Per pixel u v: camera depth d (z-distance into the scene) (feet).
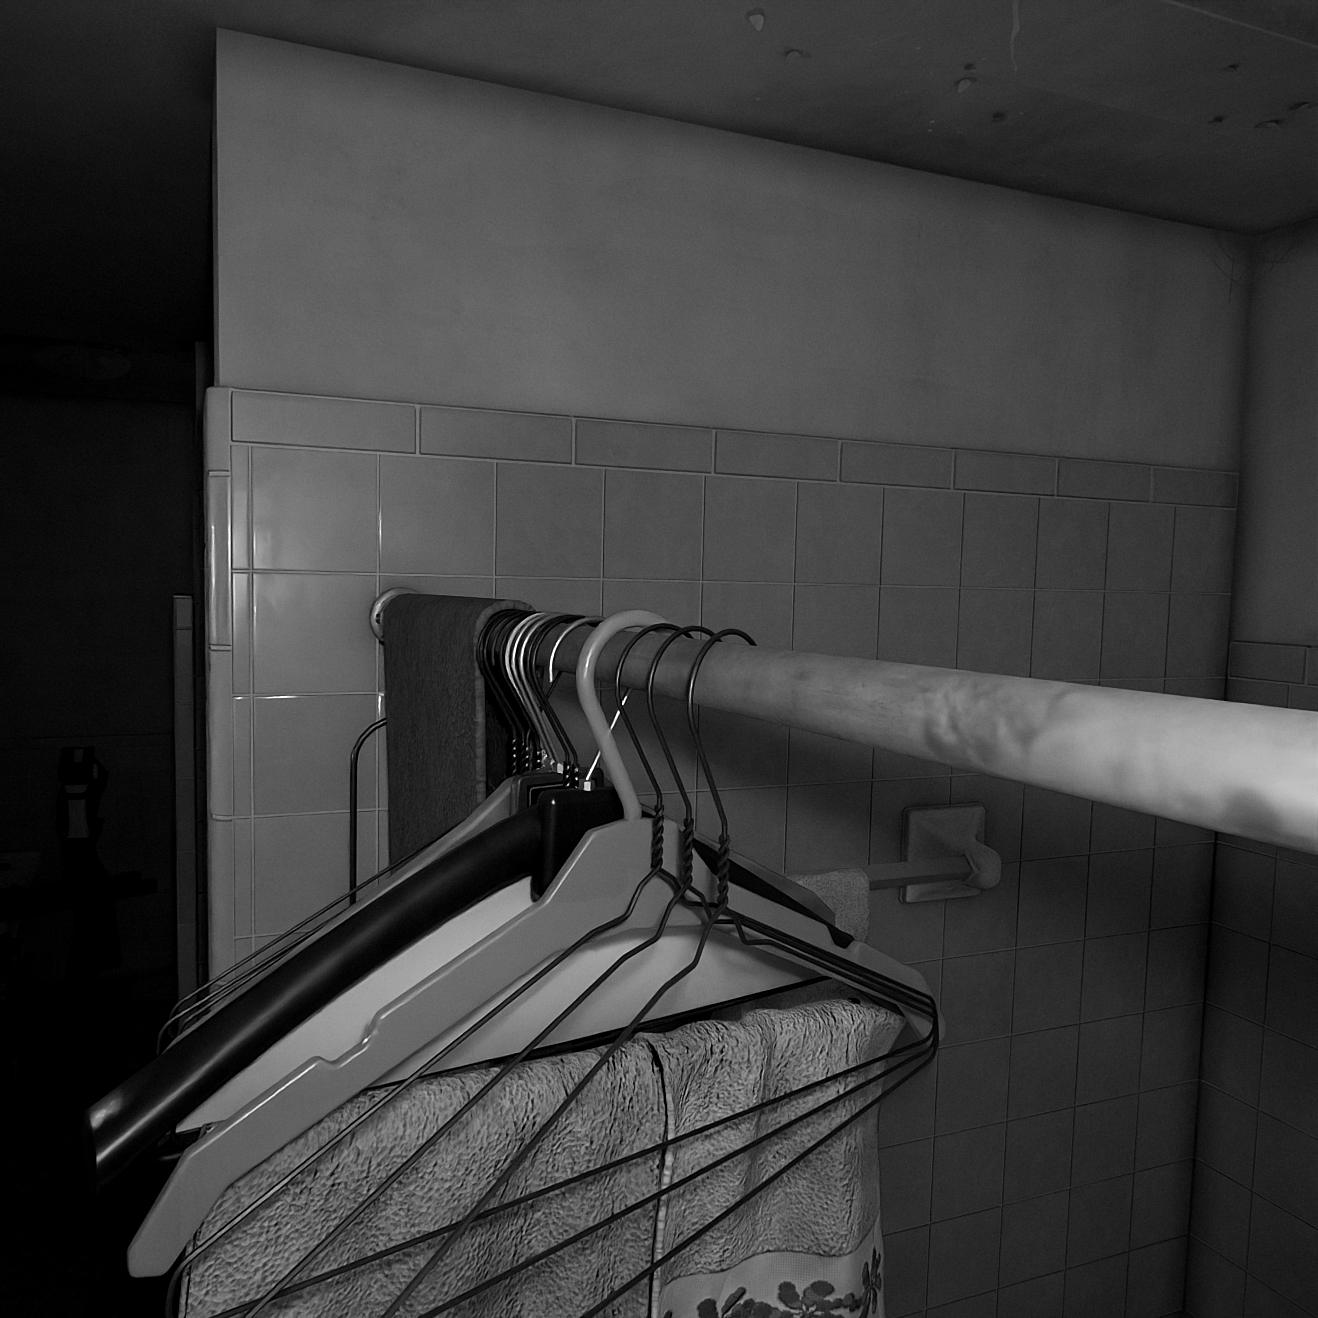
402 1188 1.632
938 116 3.548
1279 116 3.487
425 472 3.377
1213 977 4.875
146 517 15.750
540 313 3.506
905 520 4.077
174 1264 9.589
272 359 3.208
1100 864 4.604
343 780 3.359
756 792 3.928
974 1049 4.424
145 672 15.918
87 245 5.207
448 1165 1.654
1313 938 4.442
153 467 15.730
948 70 3.229
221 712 3.211
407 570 3.381
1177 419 4.601
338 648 3.320
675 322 3.688
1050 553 4.357
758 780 3.928
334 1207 1.580
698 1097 1.978
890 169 3.960
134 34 3.130
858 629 4.037
